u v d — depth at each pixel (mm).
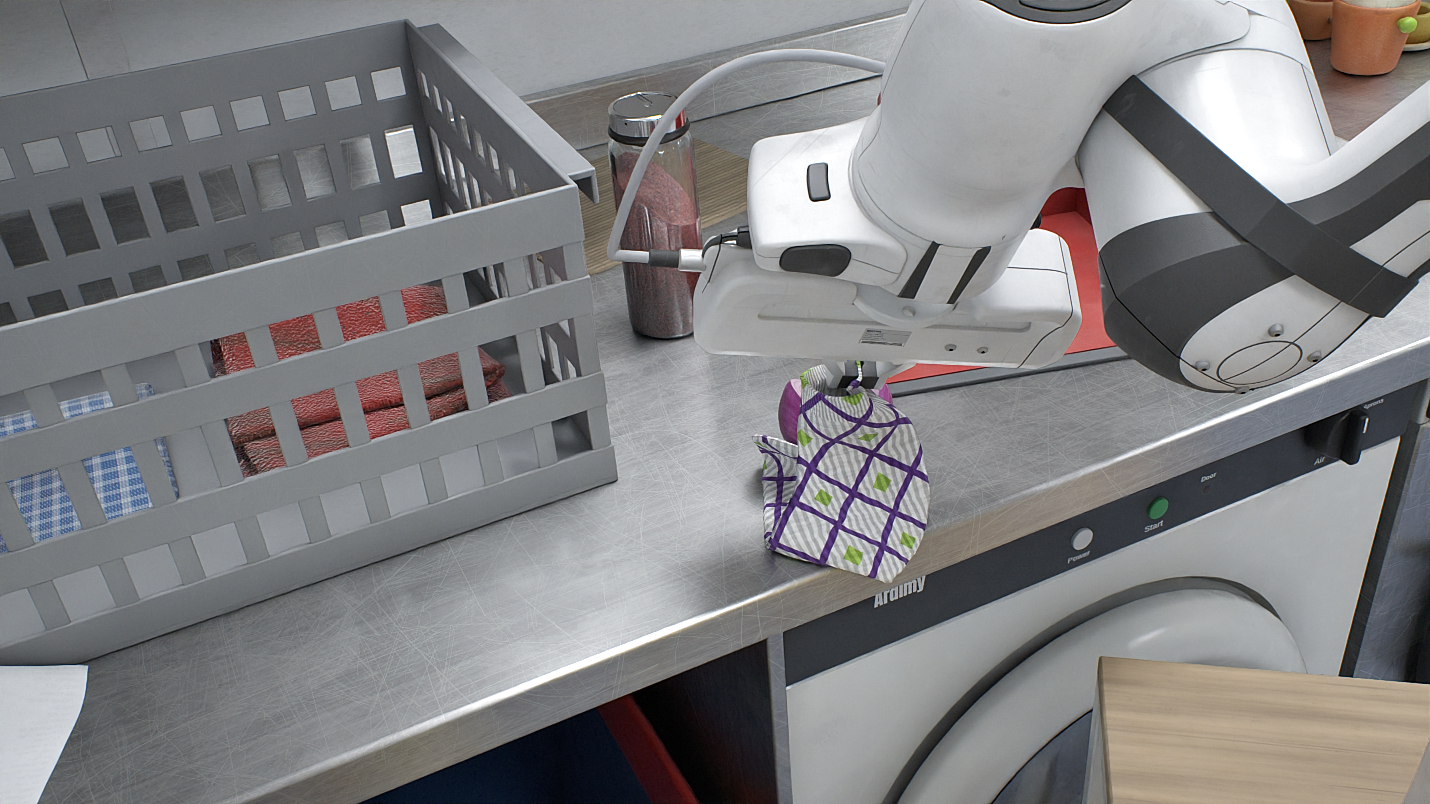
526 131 789
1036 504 794
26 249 1101
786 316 673
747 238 632
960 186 542
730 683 890
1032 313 657
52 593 695
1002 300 655
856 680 935
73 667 709
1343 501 1104
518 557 769
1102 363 898
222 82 952
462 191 986
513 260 720
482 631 719
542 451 789
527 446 853
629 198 630
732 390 903
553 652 701
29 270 956
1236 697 849
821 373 759
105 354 646
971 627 965
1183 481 987
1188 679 864
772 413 876
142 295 641
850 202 593
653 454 846
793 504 744
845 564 732
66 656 715
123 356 650
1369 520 1137
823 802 987
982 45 485
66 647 712
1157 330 501
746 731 889
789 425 789
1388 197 448
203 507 708
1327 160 468
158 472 688
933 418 858
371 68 993
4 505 661
